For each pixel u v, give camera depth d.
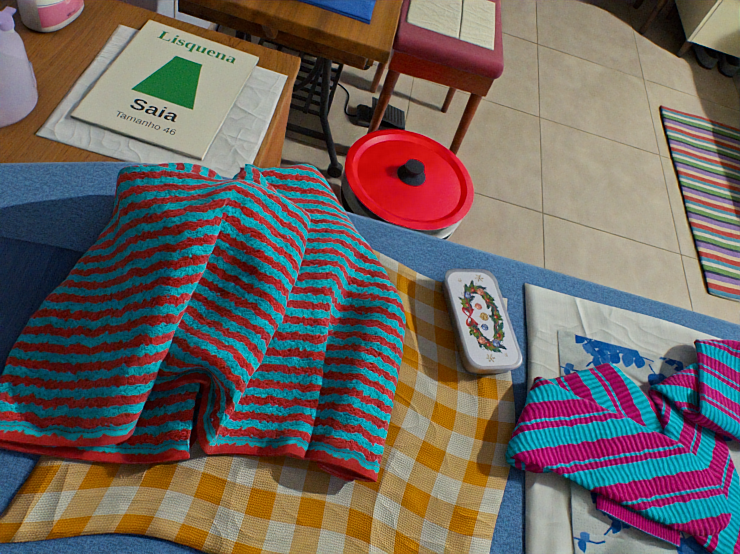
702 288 1.877
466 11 1.612
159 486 0.368
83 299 0.400
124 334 0.373
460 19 1.581
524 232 1.822
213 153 0.723
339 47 0.870
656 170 2.176
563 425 0.448
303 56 1.898
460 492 0.411
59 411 0.369
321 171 1.757
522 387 0.476
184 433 0.367
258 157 0.738
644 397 0.480
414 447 0.424
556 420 0.448
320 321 0.425
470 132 2.034
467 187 1.495
